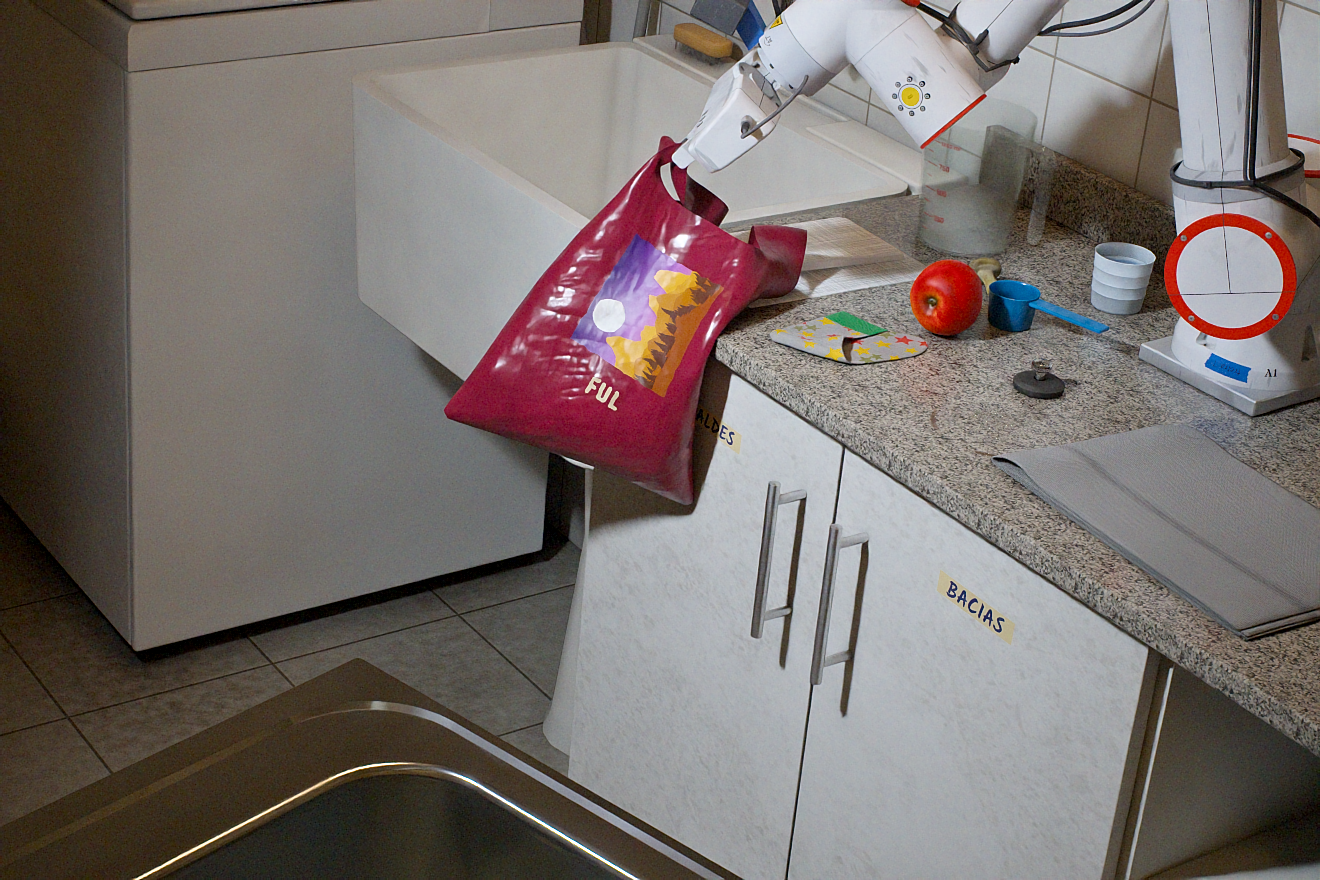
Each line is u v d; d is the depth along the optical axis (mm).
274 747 1601
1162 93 2545
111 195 3040
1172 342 2344
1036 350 2355
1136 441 2162
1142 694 1961
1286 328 2263
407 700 1659
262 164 3080
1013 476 2096
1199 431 2202
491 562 3590
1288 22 2388
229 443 3228
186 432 3182
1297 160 2112
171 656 3350
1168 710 1973
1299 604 1921
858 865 2331
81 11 3007
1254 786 2099
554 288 2385
